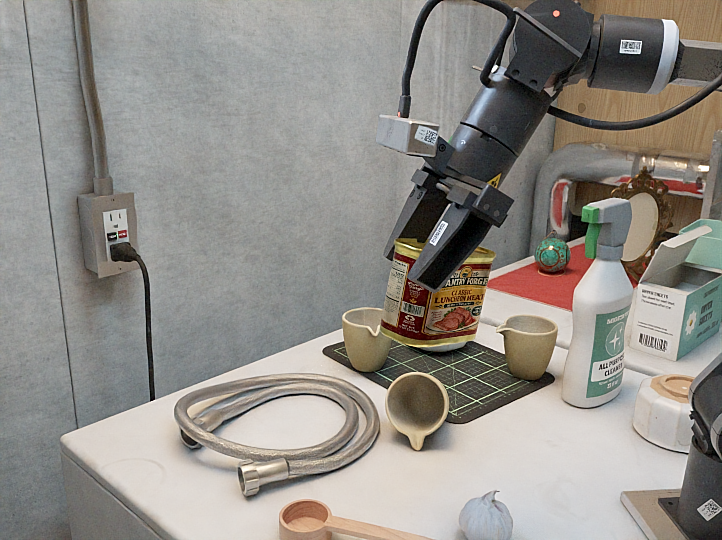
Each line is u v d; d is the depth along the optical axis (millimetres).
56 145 906
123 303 1027
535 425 892
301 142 1211
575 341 924
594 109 1755
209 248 1118
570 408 936
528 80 548
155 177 1020
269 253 1213
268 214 1192
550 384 1002
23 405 950
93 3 900
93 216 916
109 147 959
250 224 1169
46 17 863
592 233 868
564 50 544
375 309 1051
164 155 1023
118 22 930
